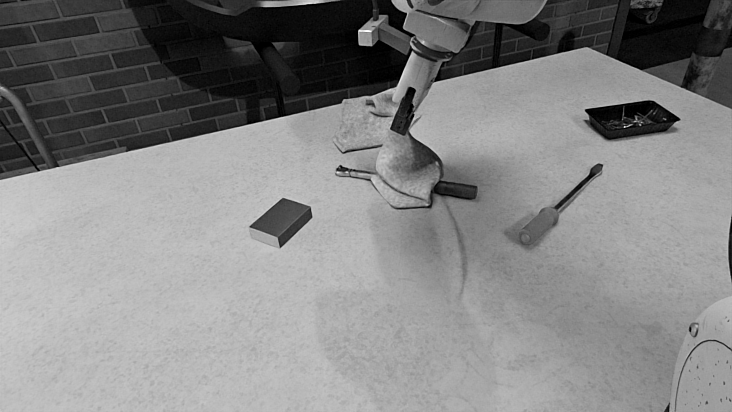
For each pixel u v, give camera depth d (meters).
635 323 0.720
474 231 0.899
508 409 0.626
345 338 0.726
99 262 0.887
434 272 0.823
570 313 0.741
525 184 1.005
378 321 0.748
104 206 1.023
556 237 0.874
